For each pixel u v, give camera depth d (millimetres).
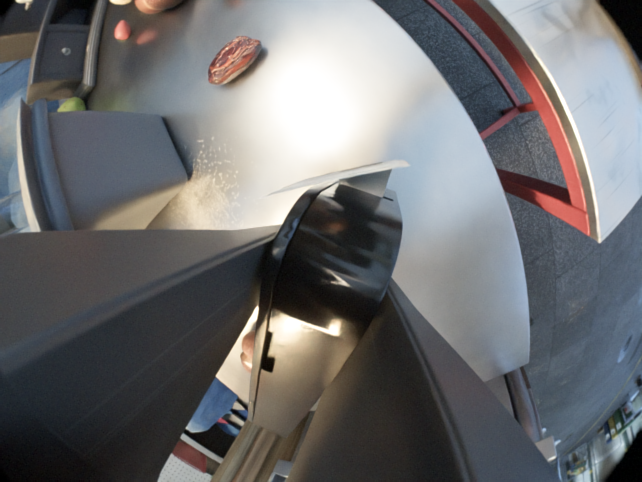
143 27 123
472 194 117
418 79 99
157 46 133
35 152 52
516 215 648
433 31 476
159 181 146
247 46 105
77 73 142
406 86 104
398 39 91
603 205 61
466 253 133
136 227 194
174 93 152
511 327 139
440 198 126
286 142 144
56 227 66
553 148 465
